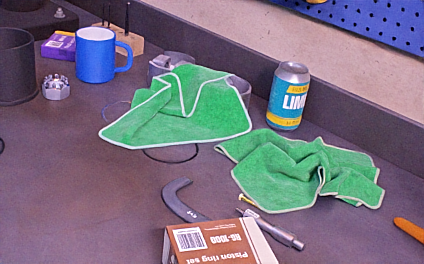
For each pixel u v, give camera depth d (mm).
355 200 814
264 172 858
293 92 941
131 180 807
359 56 954
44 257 650
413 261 719
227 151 885
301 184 845
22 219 704
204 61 1187
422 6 824
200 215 739
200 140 925
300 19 1017
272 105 974
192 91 1008
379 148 944
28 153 837
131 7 1308
